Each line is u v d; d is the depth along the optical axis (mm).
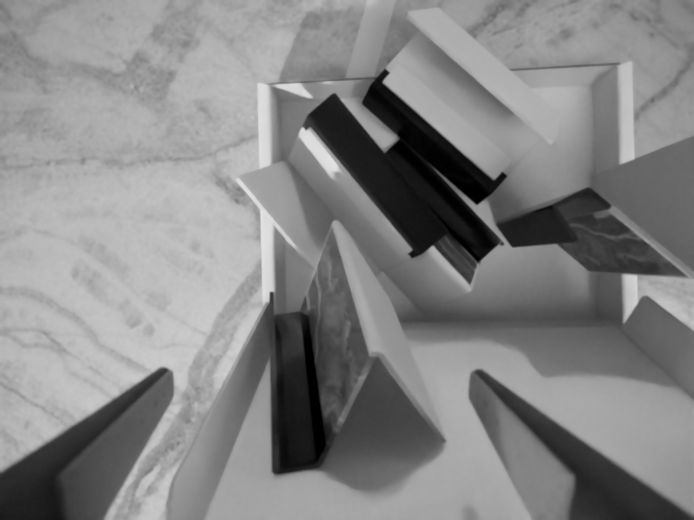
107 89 313
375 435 183
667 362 211
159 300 311
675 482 155
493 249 288
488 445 175
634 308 238
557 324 266
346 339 165
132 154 312
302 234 245
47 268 317
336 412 159
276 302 272
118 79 312
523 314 287
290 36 302
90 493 86
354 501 154
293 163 281
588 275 283
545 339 244
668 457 165
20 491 72
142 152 311
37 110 318
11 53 319
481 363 227
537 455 93
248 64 305
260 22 304
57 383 317
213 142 307
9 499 69
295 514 151
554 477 86
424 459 170
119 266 313
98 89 314
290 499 156
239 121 305
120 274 313
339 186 255
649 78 283
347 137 230
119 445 98
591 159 283
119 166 313
